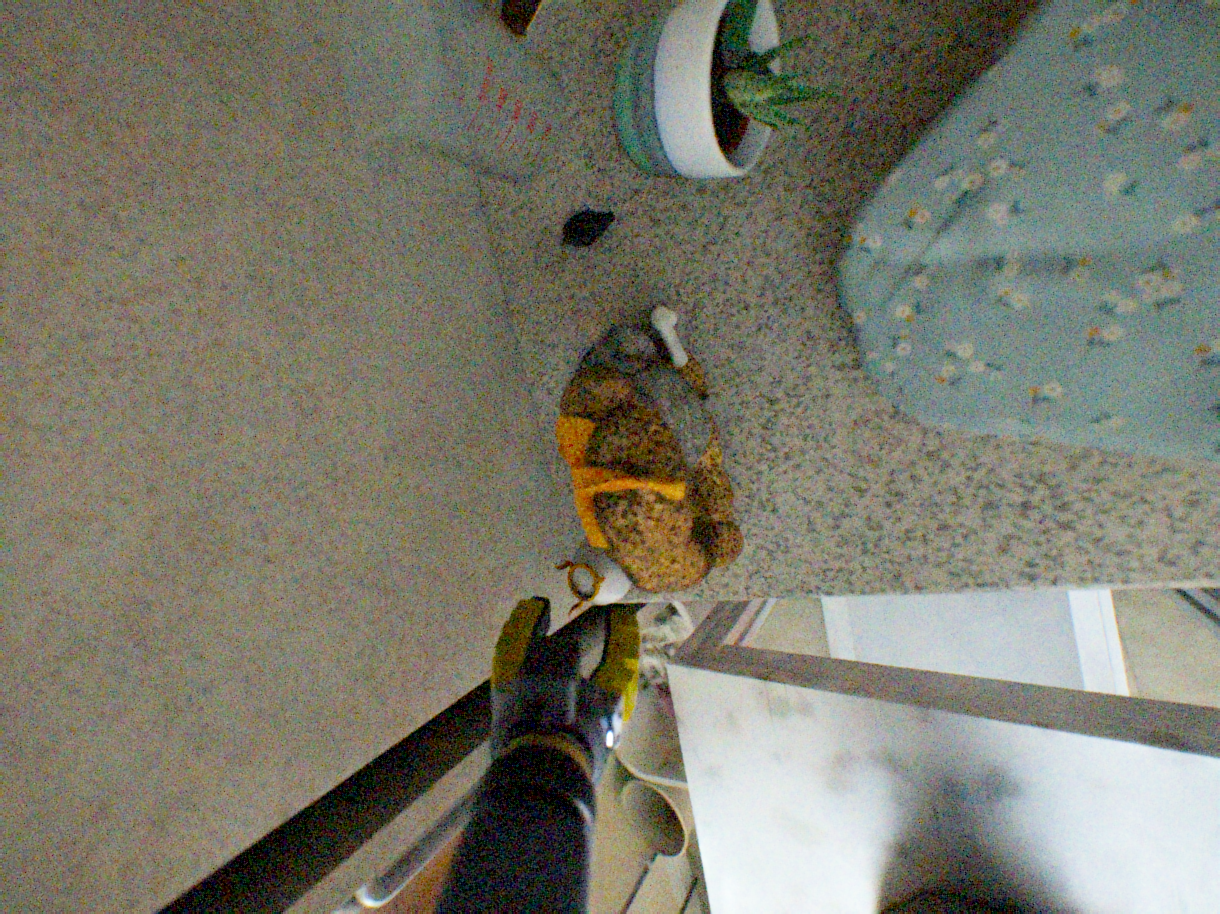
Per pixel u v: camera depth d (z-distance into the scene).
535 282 0.381
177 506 0.200
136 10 0.233
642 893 1.269
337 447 0.260
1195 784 0.240
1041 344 0.170
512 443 0.371
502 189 0.391
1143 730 0.258
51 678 0.162
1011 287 0.173
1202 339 0.147
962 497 0.229
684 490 0.210
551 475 0.396
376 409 0.284
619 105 0.240
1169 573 0.191
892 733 0.322
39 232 0.187
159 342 0.209
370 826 0.237
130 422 0.194
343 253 0.292
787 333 0.269
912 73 0.222
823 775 0.354
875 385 0.207
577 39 0.331
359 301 0.293
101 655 0.173
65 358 0.184
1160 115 0.147
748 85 0.207
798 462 0.274
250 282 0.245
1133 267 0.154
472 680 0.292
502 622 0.321
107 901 0.160
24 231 0.183
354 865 0.221
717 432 0.296
